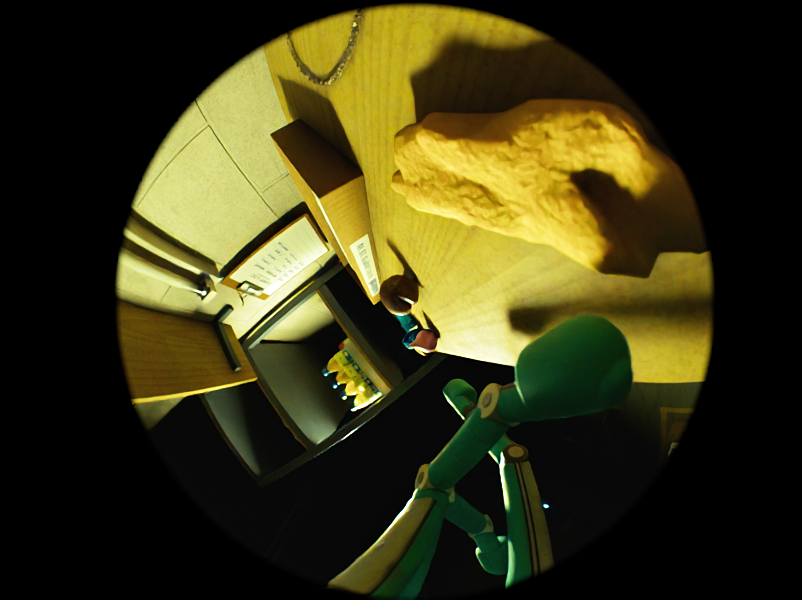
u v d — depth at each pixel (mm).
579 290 59
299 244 509
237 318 556
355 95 73
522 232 51
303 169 138
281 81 109
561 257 58
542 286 75
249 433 695
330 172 140
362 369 762
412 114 63
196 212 209
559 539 1166
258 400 950
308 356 1225
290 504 1518
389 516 2019
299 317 972
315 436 674
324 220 368
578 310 64
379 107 71
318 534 1331
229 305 472
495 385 59
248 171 246
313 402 874
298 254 542
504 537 57
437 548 2406
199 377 289
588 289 55
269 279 525
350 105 84
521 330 110
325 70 65
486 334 159
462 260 118
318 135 150
